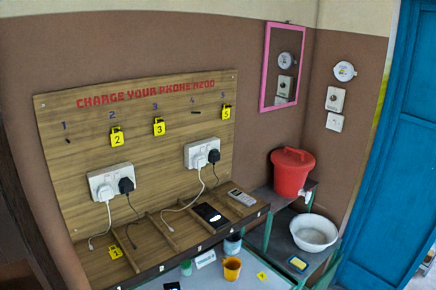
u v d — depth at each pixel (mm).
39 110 578
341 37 1172
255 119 1180
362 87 1158
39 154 623
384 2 957
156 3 700
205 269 1127
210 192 1072
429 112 1091
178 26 775
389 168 1329
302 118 1460
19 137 572
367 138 1199
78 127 665
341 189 1380
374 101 1127
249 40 991
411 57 1073
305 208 1617
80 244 760
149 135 829
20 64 520
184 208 950
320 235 1414
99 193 713
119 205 838
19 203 482
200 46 855
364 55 1107
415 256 1254
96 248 754
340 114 1289
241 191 1082
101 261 708
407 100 1170
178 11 755
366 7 1028
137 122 785
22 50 512
